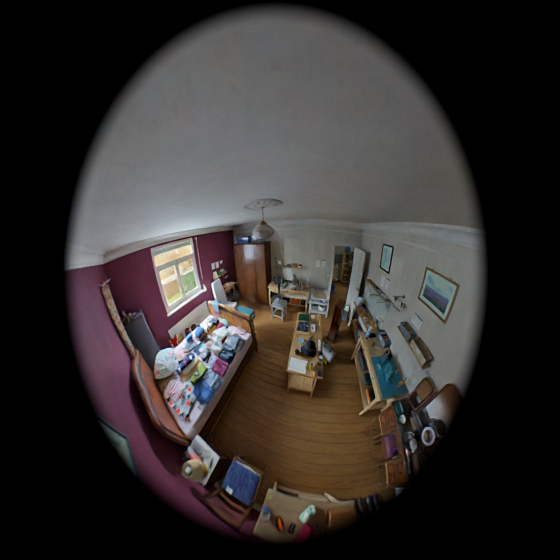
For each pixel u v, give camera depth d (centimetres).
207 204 93.3
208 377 124.2
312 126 21.8
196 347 171.2
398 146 11.8
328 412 115.8
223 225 350.5
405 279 103.0
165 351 119.7
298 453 69.7
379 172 31.3
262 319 359.8
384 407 70.6
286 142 31.1
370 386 112.9
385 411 53.7
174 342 181.7
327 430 90.3
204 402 91.1
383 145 16.0
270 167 50.4
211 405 96.6
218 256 389.2
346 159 33.9
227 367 149.2
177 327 214.5
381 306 171.3
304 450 72.2
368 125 13.0
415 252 78.5
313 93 10.9
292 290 365.9
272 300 419.8
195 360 143.8
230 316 242.5
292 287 381.6
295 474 43.5
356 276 290.5
